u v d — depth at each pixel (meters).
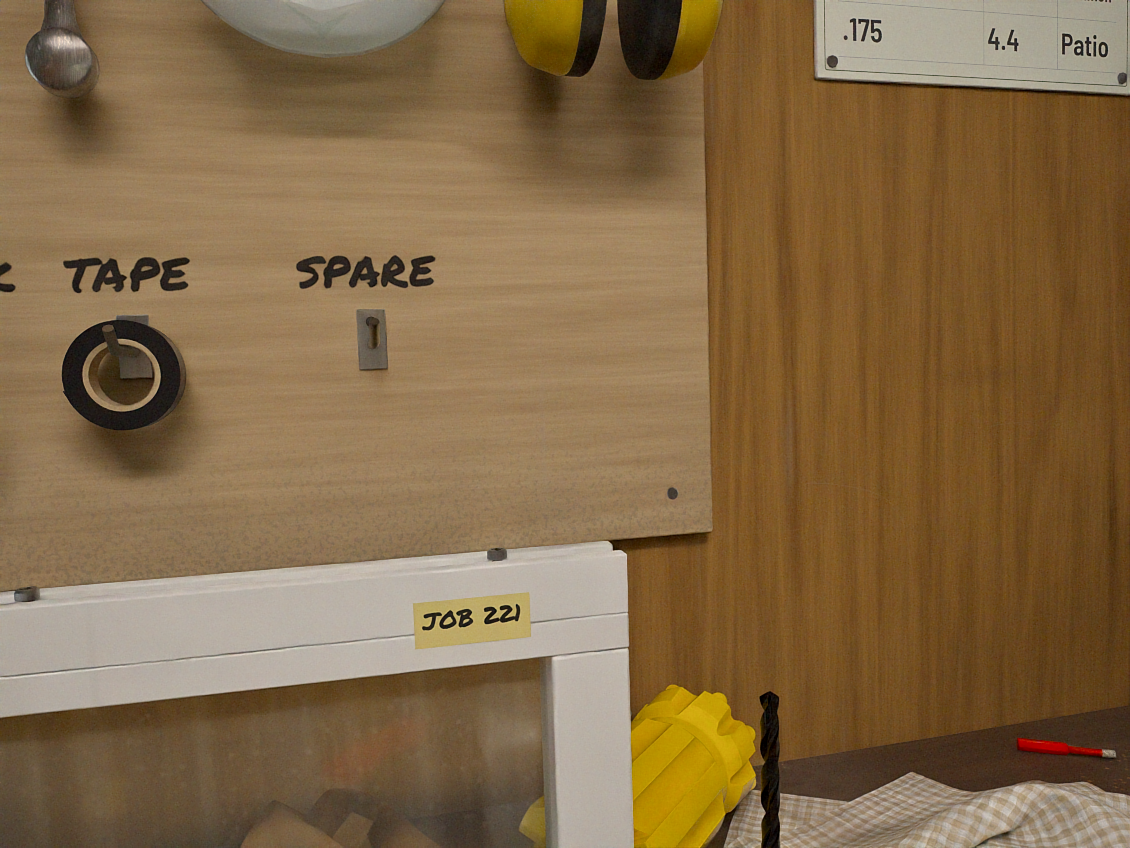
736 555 0.648
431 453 0.577
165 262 0.530
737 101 0.622
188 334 0.536
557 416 0.595
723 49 0.616
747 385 0.640
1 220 0.508
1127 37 0.691
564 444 0.598
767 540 0.653
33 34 0.504
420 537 0.579
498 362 0.583
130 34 0.516
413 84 0.557
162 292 0.531
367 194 0.555
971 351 0.682
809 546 0.662
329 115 0.546
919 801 0.593
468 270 0.574
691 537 0.638
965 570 0.696
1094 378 0.712
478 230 0.573
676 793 0.493
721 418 0.637
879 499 0.673
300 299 0.550
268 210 0.542
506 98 0.571
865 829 0.559
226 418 0.545
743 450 0.643
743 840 0.527
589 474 0.604
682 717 0.562
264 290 0.545
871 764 0.652
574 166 0.585
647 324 0.605
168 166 0.527
